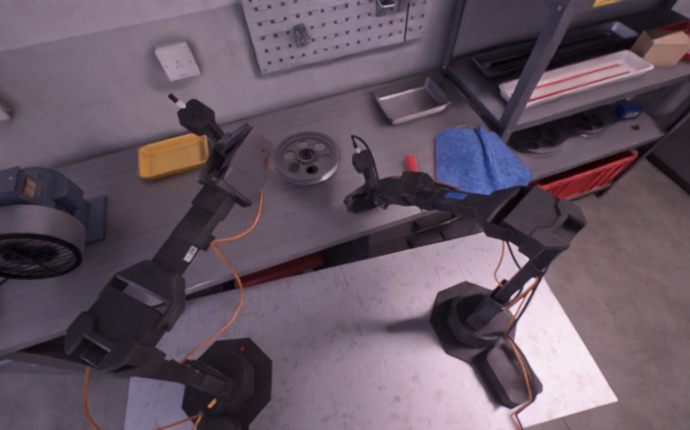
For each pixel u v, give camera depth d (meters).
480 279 0.859
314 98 1.181
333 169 0.924
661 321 1.535
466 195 0.542
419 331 0.794
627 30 1.244
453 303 0.780
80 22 0.780
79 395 1.459
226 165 0.478
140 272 0.411
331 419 0.702
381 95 1.159
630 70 1.132
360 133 1.078
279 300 0.849
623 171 1.767
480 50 1.261
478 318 0.658
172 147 1.068
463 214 0.532
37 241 0.721
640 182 1.975
